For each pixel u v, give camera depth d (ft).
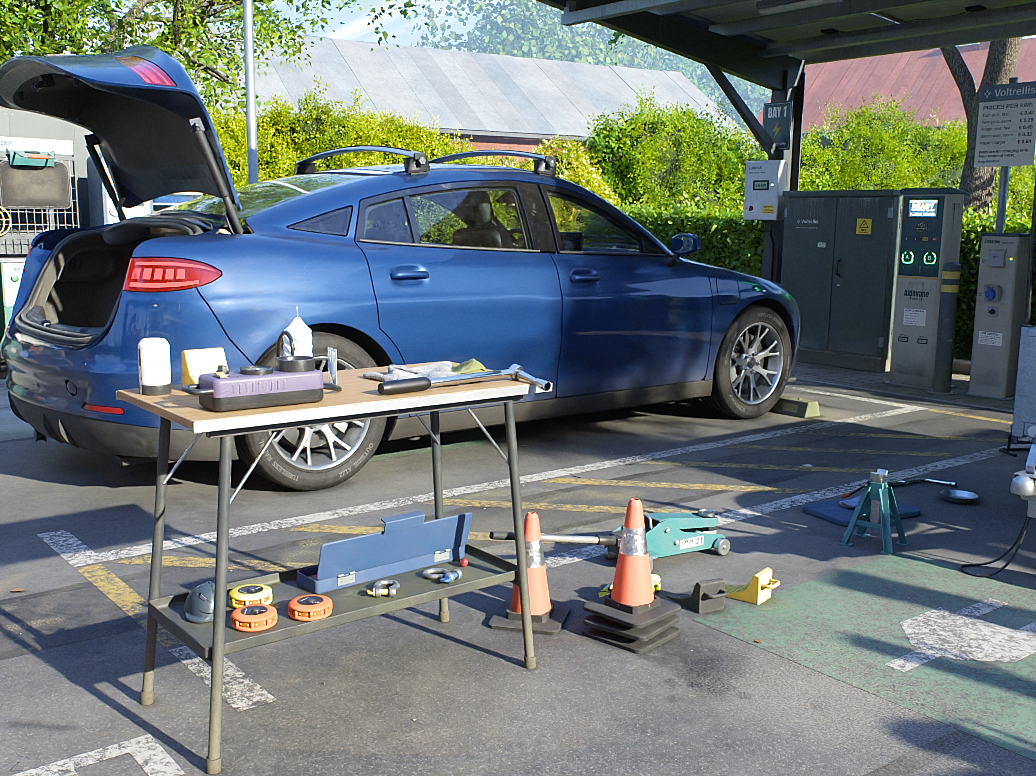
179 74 13.646
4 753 7.586
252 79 30.324
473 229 17.993
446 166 16.943
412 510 13.858
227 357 13.605
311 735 7.867
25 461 16.276
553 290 16.964
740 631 9.954
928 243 24.286
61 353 13.798
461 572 8.943
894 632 10.005
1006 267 23.015
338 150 17.830
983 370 23.606
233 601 8.207
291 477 14.428
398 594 8.581
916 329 24.708
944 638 9.881
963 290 28.481
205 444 13.778
